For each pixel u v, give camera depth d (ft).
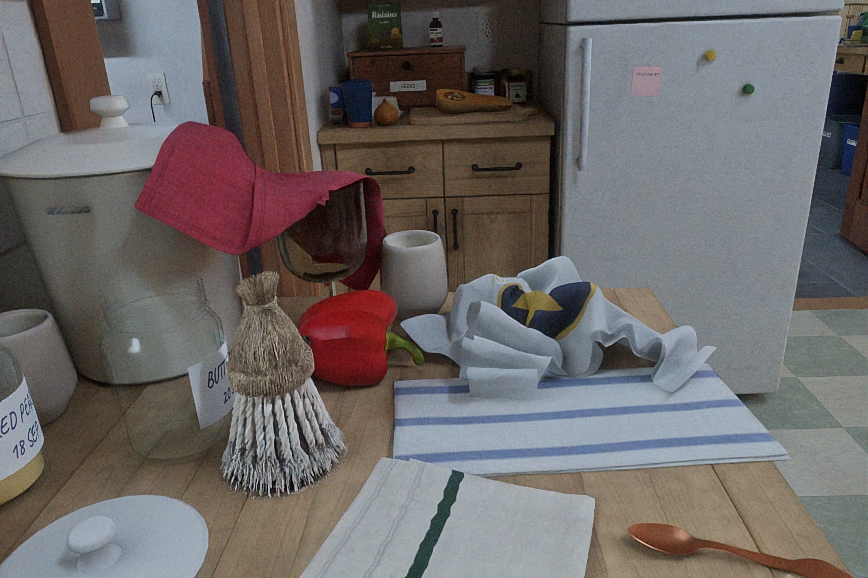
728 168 6.047
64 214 1.654
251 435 1.427
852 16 16.931
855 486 5.745
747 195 6.137
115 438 1.661
